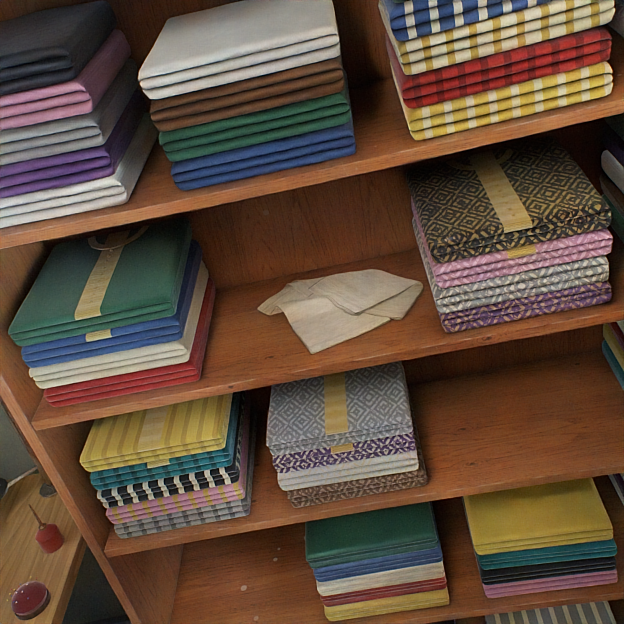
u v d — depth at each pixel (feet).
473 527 5.129
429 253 4.024
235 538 6.273
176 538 4.842
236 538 6.271
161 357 4.136
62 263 4.515
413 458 4.598
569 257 3.839
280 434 4.524
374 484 4.707
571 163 4.112
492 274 3.874
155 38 4.187
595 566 5.115
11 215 3.696
